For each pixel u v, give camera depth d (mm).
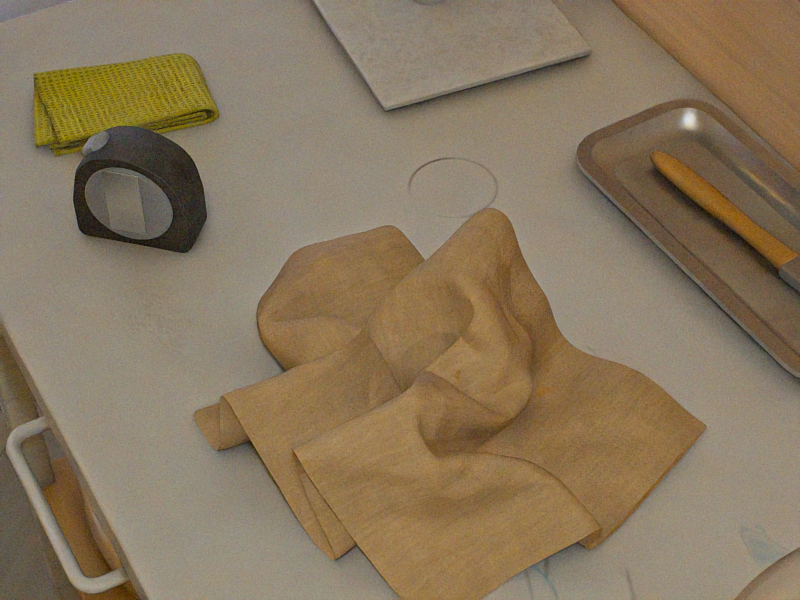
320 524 805
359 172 995
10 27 1100
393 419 750
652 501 820
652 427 841
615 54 1076
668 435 838
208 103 1022
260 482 829
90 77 1042
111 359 889
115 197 919
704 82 1062
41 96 1028
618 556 796
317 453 747
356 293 884
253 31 1096
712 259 937
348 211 971
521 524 783
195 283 929
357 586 785
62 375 881
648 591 782
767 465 835
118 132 921
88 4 1118
